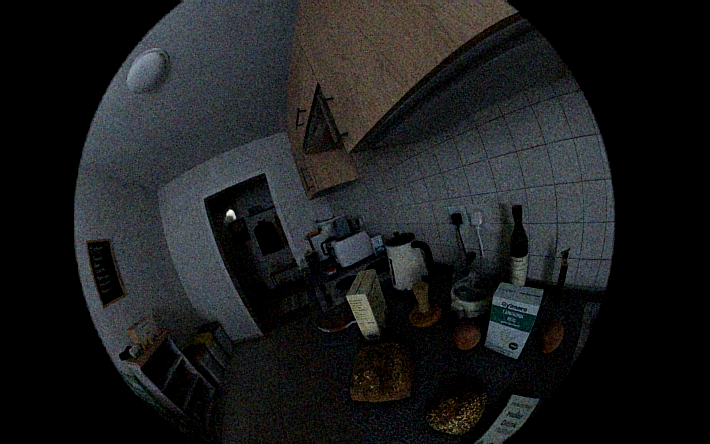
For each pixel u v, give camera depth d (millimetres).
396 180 797
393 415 161
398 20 113
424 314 389
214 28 247
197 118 910
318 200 2129
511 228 328
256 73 838
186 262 1528
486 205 394
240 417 480
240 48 526
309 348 1456
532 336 132
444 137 456
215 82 689
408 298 557
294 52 498
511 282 288
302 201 2065
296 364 1232
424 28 97
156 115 504
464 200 478
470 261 358
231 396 713
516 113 195
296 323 2011
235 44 470
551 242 192
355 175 1122
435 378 215
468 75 127
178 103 603
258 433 359
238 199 3308
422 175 626
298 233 2043
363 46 205
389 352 287
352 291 413
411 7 79
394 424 137
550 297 161
